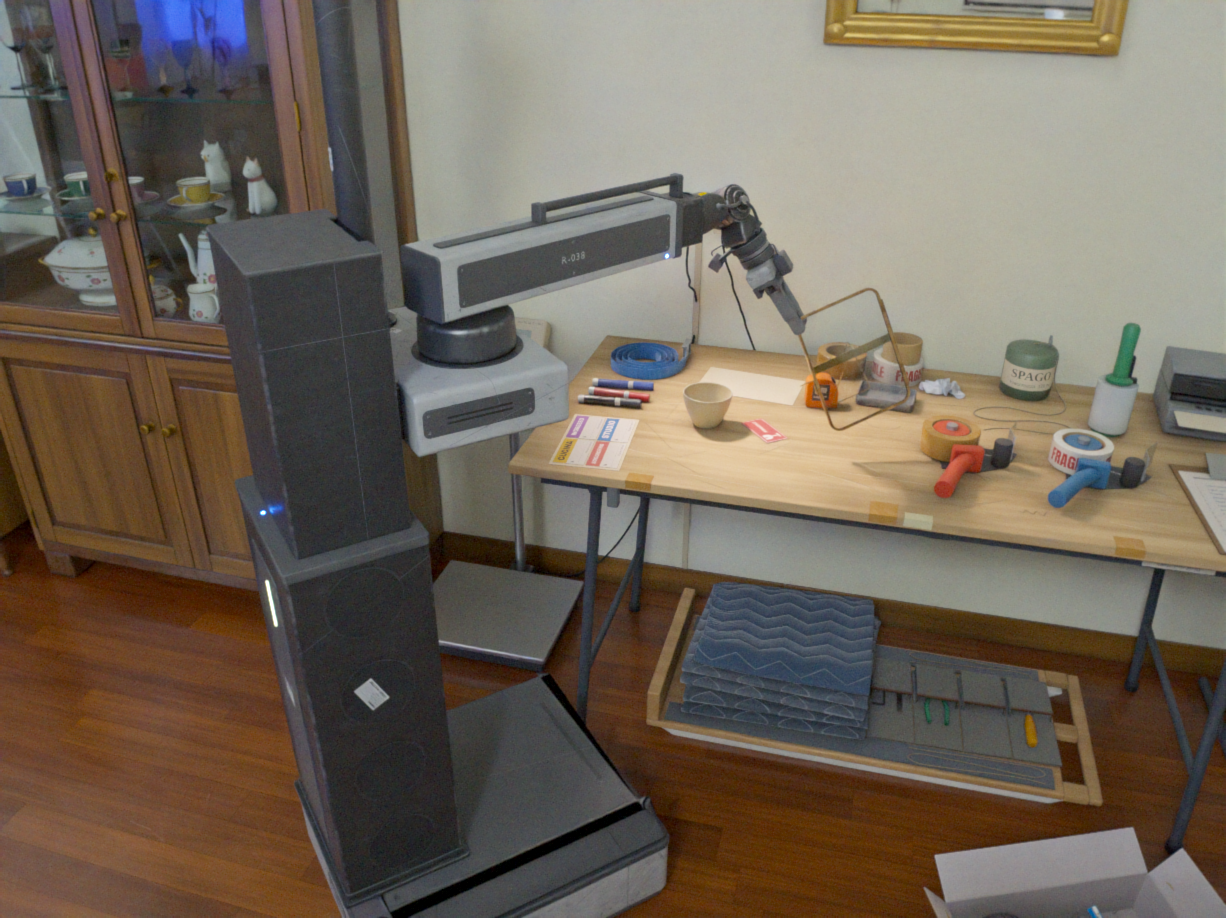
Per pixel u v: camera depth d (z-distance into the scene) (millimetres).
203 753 2224
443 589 2690
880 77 2037
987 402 2116
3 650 2533
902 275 2217
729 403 1971
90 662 2497
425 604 1401
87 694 2391
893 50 2007
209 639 2587
